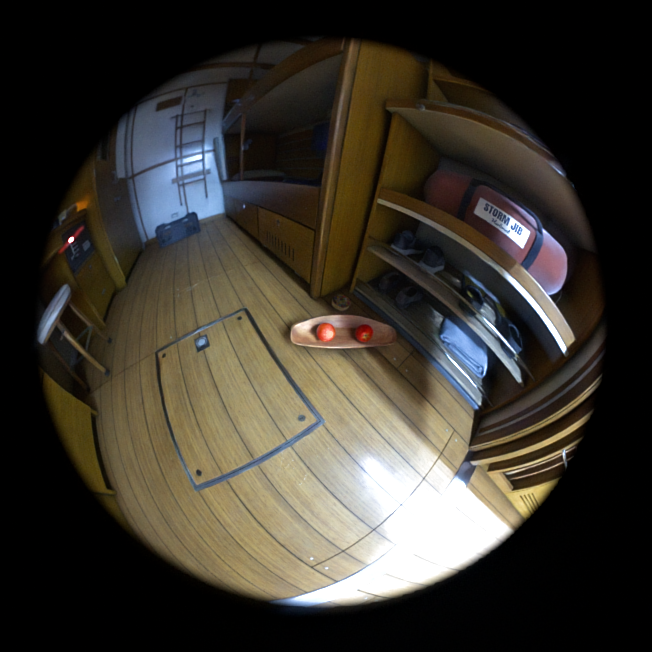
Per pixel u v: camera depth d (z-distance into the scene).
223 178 1.207
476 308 0.425
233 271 0.909
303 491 0.307
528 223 0.186
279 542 0.172
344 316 0.702
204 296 0.747
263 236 0.981
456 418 0.463
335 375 0.568
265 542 0.163
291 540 0.183
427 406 0.503
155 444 0.278
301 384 0.533
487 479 0.241
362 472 0.355
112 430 0.209
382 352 0.651
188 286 0.788
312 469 0.356
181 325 0.612
